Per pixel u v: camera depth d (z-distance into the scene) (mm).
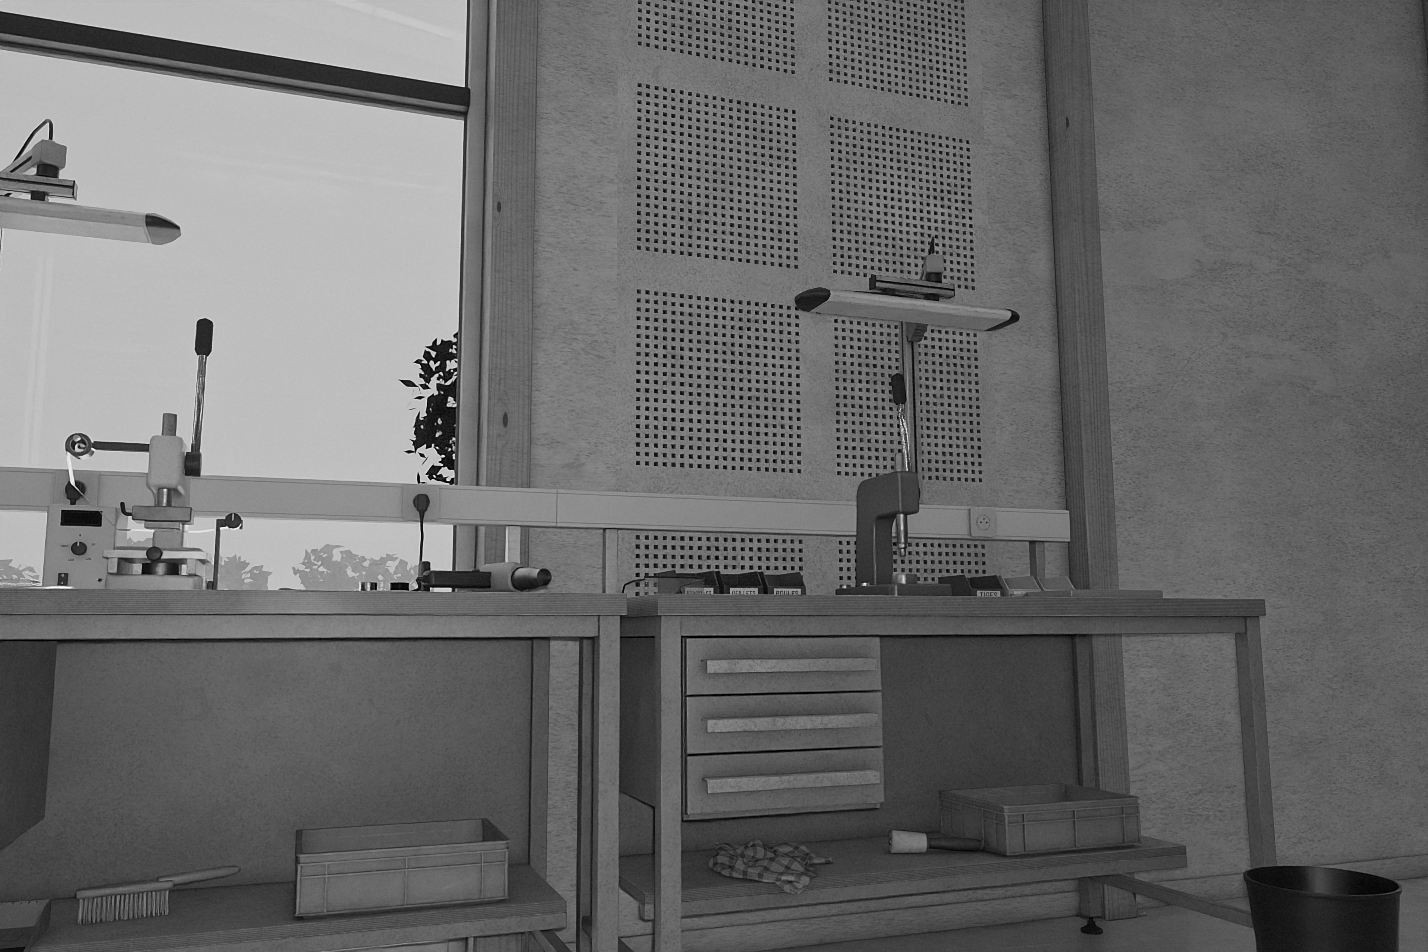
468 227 2963
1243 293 3841
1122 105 3757
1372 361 4018
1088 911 3091
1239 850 3530
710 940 2885
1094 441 3418
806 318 3229
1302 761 3667
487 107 2997
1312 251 3983
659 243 3097
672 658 2114
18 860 2244
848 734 2222
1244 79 3974
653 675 2313
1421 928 3119
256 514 2457
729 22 3265
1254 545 3713
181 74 2800
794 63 3328
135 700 2353
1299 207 3989
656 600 2116
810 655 2215
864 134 3380
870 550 2692
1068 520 3218
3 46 2663
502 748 2605
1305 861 3618
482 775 2582
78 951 1921
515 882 2389
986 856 2641
